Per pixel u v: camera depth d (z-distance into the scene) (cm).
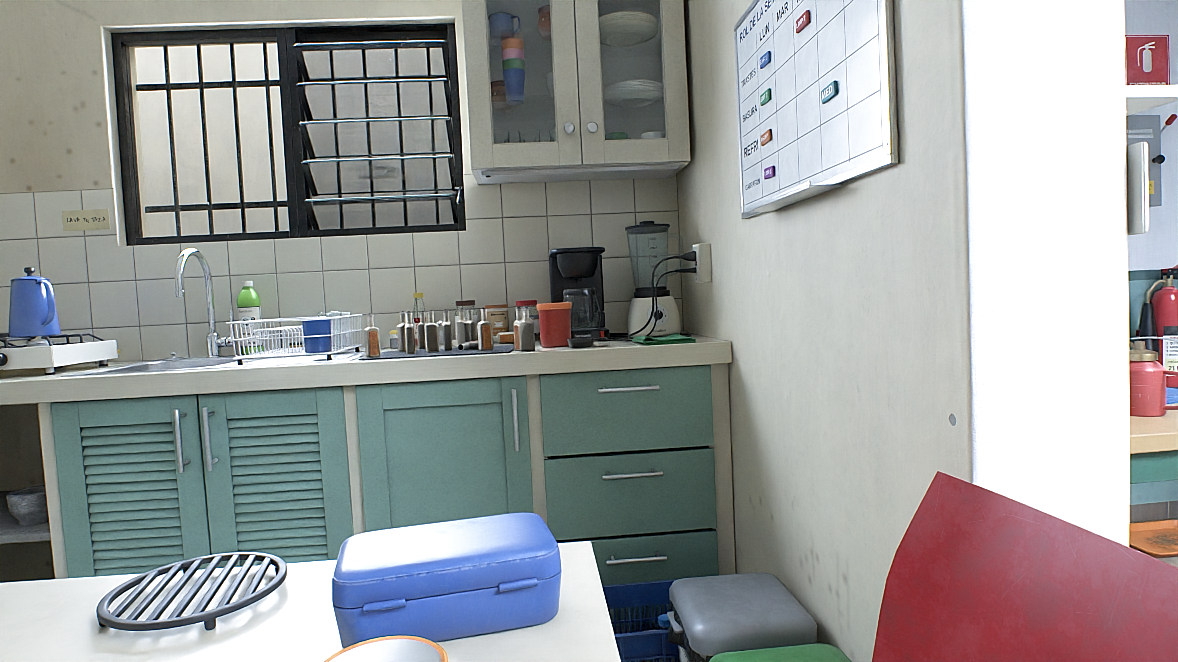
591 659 55.5
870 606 113.3
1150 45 252.4
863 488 113.8
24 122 221.6
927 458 94.3
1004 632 62.5
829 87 114.2
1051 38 82.6
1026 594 61.1
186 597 67.2
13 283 193.1
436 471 182.5
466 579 59.2
